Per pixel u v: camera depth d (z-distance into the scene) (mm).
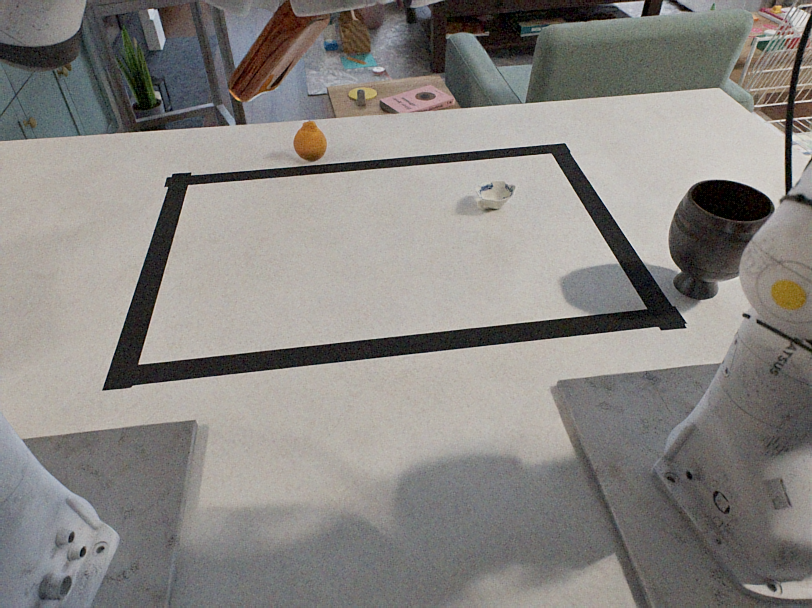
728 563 625
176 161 1315
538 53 1722
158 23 3986
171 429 775
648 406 784
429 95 2080
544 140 1346
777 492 595
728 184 904
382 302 963
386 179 1240
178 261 1054
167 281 1014
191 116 3001
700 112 1425
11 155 1349
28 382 856
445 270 1018
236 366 869
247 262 1047
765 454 602
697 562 635
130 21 3551
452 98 2058
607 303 948
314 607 622
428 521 687
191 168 1291
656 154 1287
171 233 1116
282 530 684
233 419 799
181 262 1051
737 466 617
